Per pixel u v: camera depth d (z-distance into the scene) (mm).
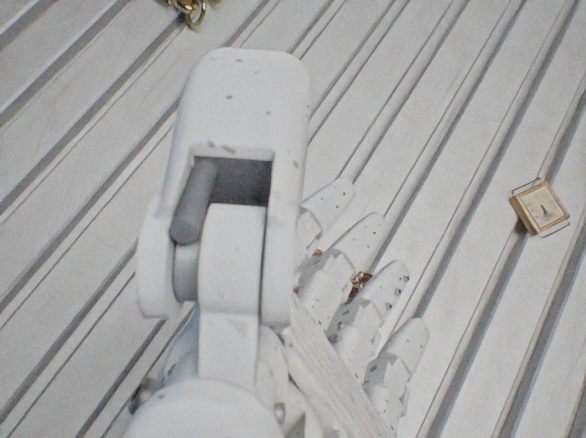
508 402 275
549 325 286
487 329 274
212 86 69
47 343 238
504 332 275
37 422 226
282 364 73
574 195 311
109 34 298
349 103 308
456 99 336
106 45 295
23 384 231
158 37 305
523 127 322
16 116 285
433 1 345
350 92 310
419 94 318
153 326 248
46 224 256
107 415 242
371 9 334
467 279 282
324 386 81
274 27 318
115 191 279
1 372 231
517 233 310
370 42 340
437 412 267
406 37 331
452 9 361
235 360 59
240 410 52
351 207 285
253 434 51
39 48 287
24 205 257
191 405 51
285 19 321
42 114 275
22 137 269
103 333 243
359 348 161
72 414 230
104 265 254
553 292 300
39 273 259
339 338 162
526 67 339
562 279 304
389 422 153
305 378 77
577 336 281
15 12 293
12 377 231
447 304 275
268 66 73
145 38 300
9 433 225
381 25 347
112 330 244
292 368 77
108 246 257
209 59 75
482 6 351
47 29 292
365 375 174
